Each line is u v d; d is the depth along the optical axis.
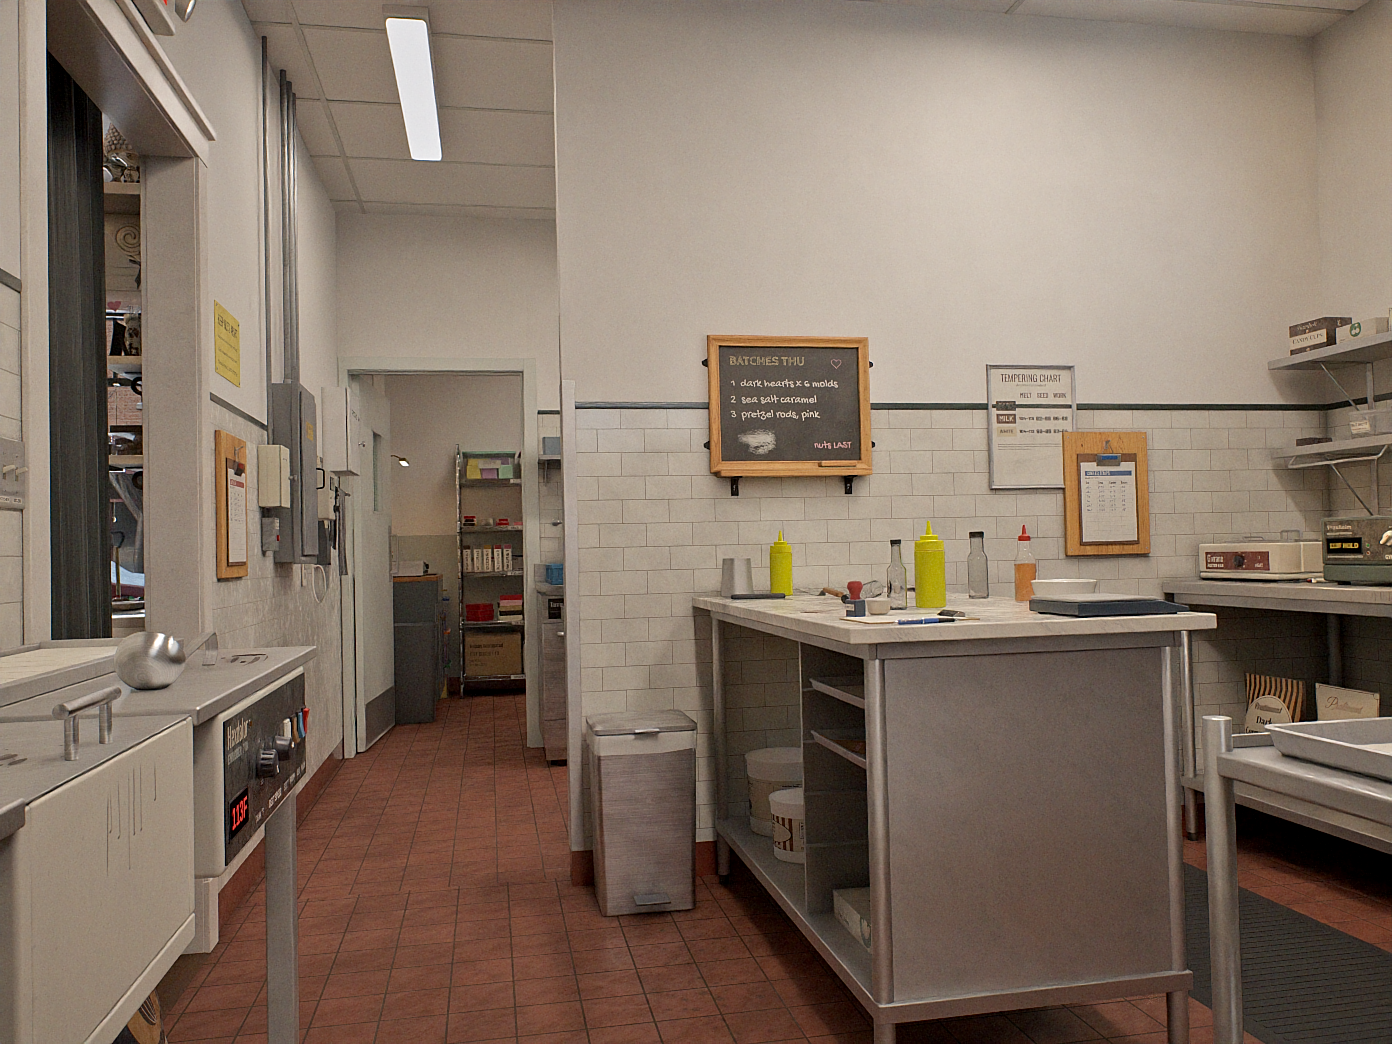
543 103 4.299
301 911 3.119
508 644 7.795
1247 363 3.794
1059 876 2.015
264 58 3.689
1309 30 3.834
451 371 5.668
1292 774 0.871
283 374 4.065
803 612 2.368
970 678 1.993
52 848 0.676
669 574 3.377
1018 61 3.658
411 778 4.962
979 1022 2.290
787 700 3.438
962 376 3.585
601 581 3.335
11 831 0.608
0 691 1.031
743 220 3.456
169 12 2.482
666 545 3.377
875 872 1.944
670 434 3.390
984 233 3.616
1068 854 2.020
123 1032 1.368
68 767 0.745
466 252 5.702
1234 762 0.938
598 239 3.365
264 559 3.657
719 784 3.284
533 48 3.830
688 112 3.432
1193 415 3.747
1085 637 2.026
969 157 3.613
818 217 3.505
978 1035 2.229
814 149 3.509
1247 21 3.756
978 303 3.604
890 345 3.540
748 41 3.477
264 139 3.681
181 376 2.829
